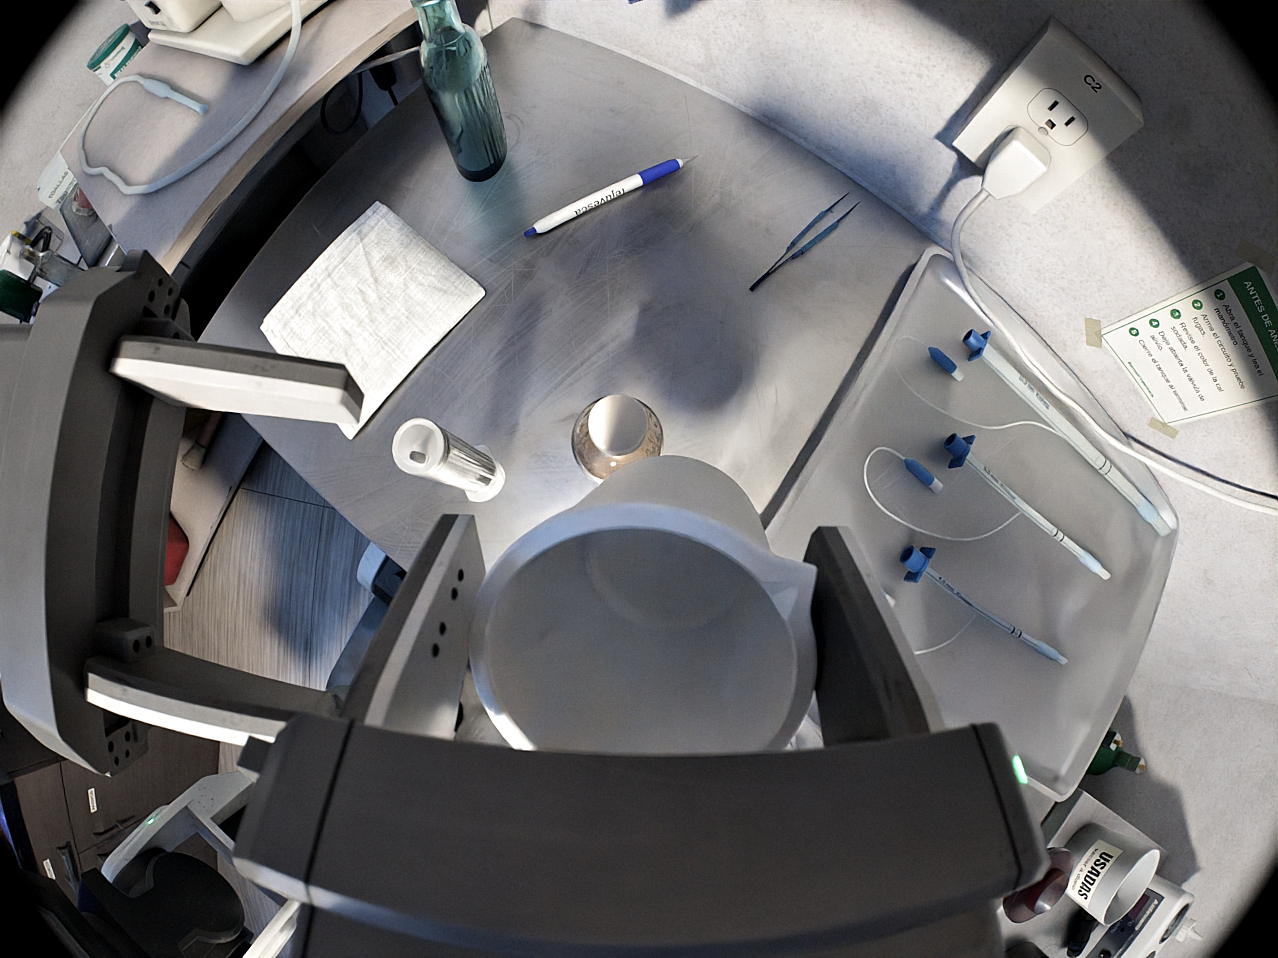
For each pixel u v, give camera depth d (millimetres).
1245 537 276
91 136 238
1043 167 191
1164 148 144
